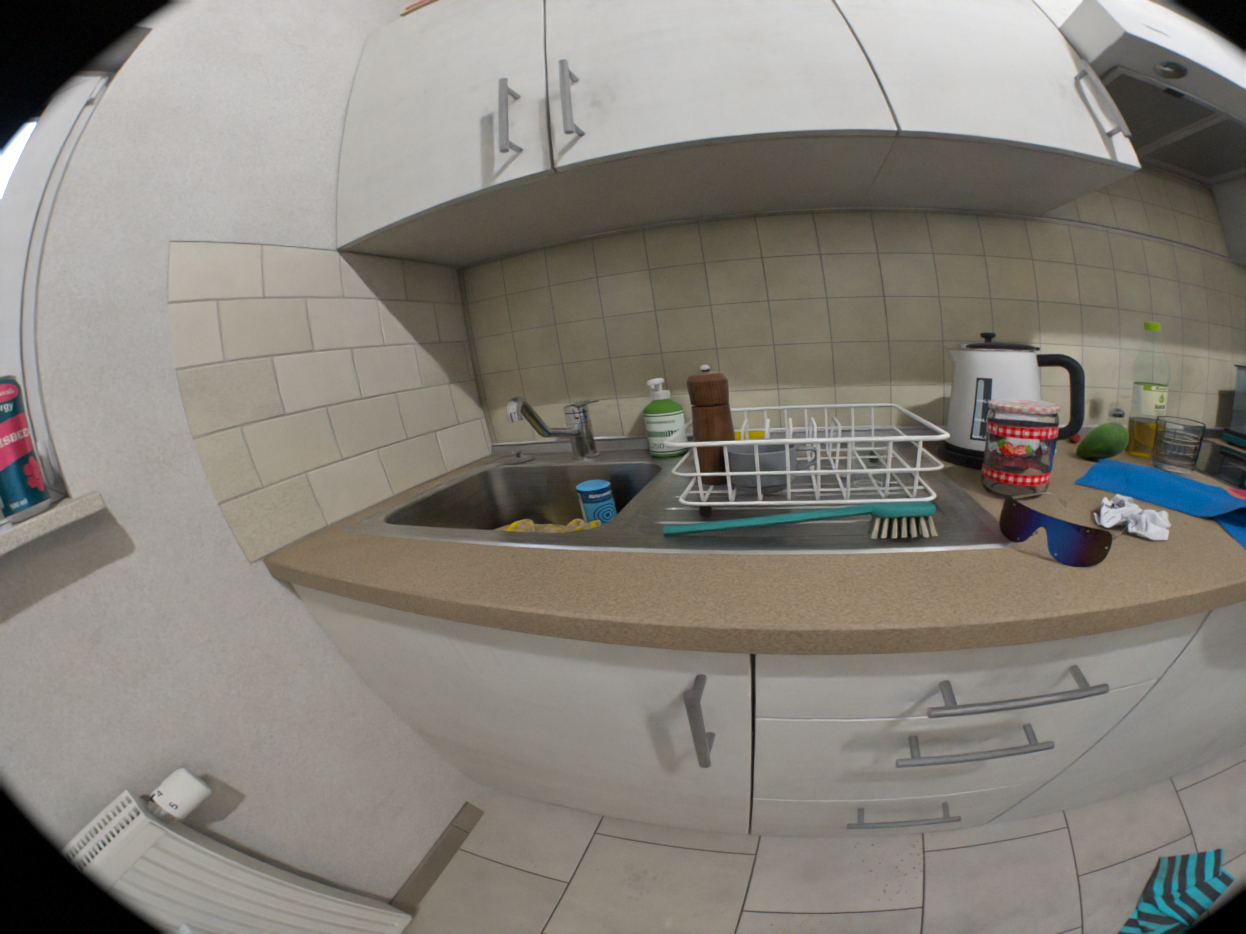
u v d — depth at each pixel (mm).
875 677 301
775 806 452
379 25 280
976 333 648
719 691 343
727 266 702
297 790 330
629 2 249
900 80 266
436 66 334
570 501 817
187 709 250
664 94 336
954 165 377
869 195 540
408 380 715
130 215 168
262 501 442
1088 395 628
